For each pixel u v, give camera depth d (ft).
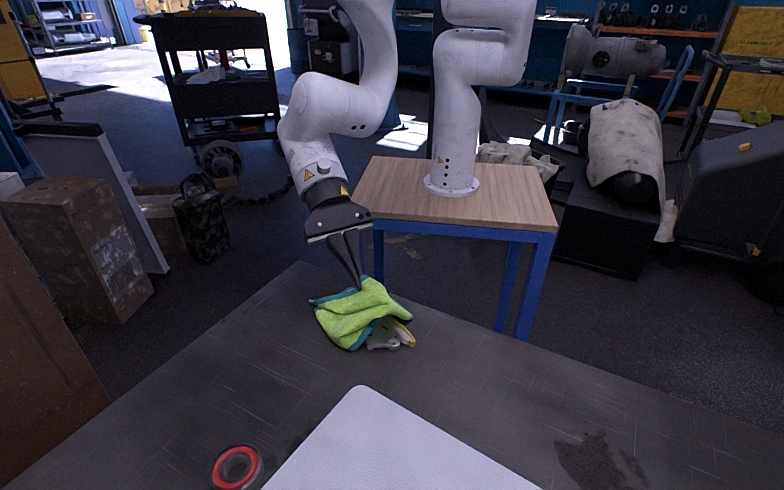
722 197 5.899
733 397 4.663
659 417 1.439
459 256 6.963
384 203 2.750
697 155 6.462
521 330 3.039
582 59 9.135
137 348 5.149
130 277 5.566
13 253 1.186
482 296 6.091
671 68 13.895
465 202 2.779
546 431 1.388
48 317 1.313
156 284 6.219
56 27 29.647
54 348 1.354
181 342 5.244
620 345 5.307
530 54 16.097
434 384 1.543
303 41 19.166
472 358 1.652
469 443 1.349
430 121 6.795
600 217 6.188
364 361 1.631
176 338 5.300
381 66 1.932
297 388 1.520
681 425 1.414
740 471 1.284
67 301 5.335
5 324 1.215
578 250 6.645
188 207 6.080
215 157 8.932
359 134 2.010
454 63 2.414
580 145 7.309
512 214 2.646
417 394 1.505
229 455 1.257
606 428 1.401
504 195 2.878
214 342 1.704
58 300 5.344
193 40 8.730
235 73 10.227
